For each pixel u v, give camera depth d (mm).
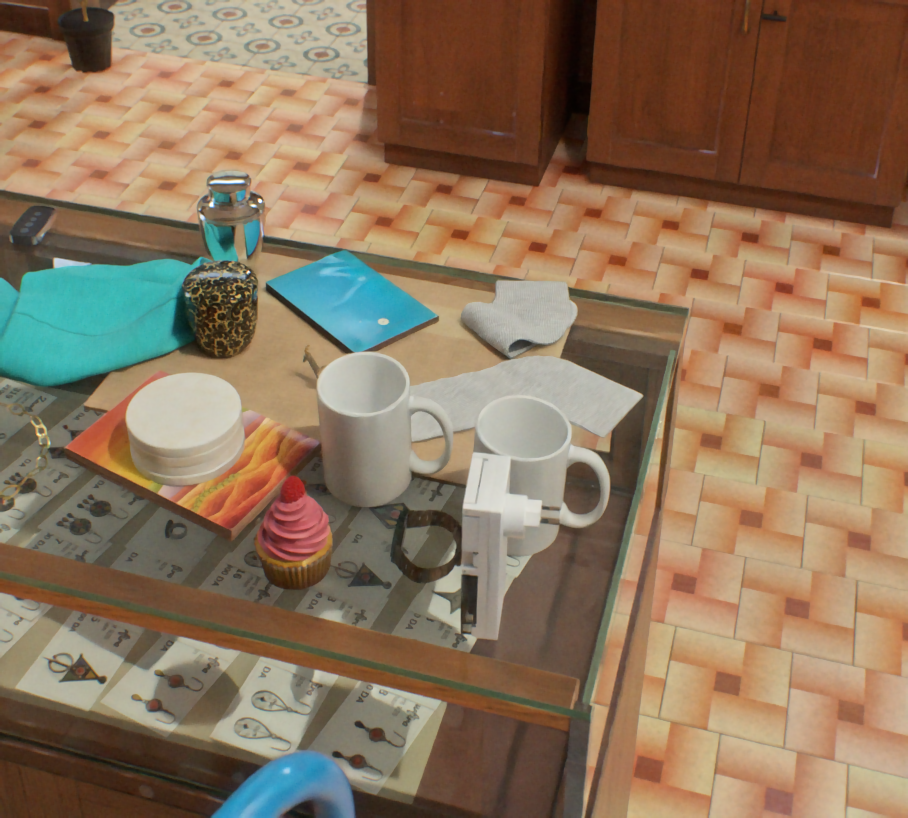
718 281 3159
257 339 1353
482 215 3385
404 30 3349
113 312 1353
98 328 1339
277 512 1064
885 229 3361
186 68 4055
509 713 1014
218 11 4411
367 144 3682
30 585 1096
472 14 3271
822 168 3294
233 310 1287
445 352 1340
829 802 2017
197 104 3862
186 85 3961
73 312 1344
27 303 1331
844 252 3270
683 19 3199
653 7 3204
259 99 3895
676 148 3371
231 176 1392
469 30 3294
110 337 1321
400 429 1131
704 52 3225
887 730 2125
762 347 2949
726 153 3339
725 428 2723
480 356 1336
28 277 1361
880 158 3238
